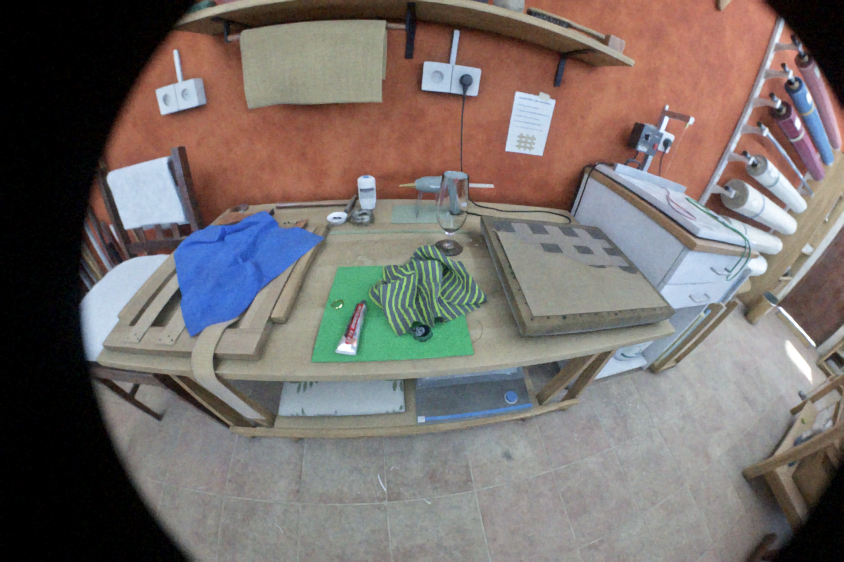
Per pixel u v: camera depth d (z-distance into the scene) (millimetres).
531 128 780
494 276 580
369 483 662
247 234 505
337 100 490
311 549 455
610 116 783
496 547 570
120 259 522
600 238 729
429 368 377
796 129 680
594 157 897
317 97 470
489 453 817
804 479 482
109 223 467
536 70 644
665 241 597
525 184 931
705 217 642
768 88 691
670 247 582
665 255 600
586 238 706
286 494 554
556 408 818
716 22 504
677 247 560
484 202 950
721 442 875
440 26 511
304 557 430
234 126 520
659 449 862
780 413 997
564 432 911
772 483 583
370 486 655
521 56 607
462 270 510
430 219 739
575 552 562
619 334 498
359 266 523
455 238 680
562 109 747
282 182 696
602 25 549
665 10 498
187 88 361
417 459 759
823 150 821
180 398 430
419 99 649
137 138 375
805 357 1491
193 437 552
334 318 407
